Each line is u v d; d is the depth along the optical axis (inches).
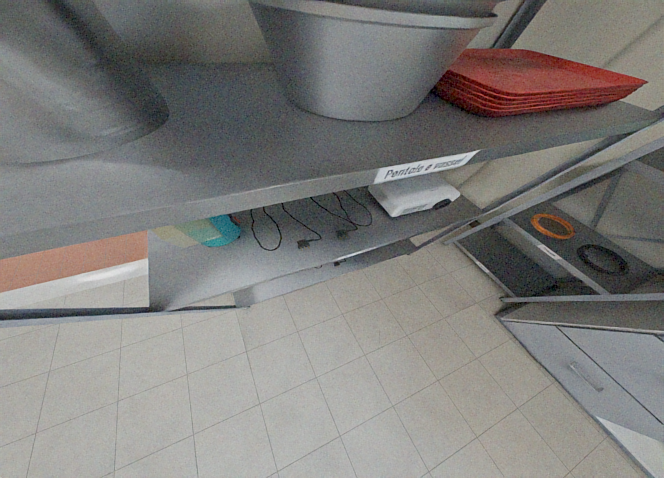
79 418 30.00
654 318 24.21
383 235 25.06
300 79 8.26
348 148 8.26
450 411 33.67
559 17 19.43
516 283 44.56
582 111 13.20
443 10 5.69
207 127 8.44
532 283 44.86
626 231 33.70
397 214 25.47
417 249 48.23
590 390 30.65
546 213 38.76
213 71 12.64
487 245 50.59
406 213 26.22
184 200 5.85
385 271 48.85
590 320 28.63
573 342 29.96
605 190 33.78
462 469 29.72
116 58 6.25
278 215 25.79
